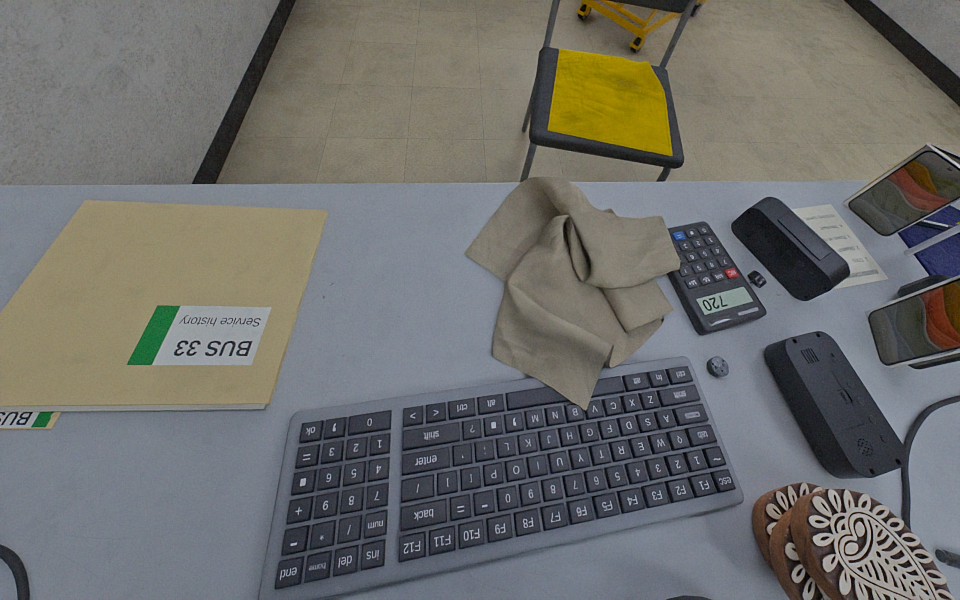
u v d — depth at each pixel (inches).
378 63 72.42
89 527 13.35
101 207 19.79
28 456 14.22
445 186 23.42
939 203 22.07
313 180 55.82
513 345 18.25
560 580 13.96
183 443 14.95
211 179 52.72
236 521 13.86
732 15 99.53
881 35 102.75
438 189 23.23
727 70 84.64
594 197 24.26
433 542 13.44
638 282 20.47
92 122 35.40
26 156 29.92
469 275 20.30
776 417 18.01
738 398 18.30
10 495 13.58
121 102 38.50
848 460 15.76
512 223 22.40
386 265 20.08
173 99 45.69
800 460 17.09
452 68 74.09
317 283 19.13
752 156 69.58
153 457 14.61
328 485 14.08
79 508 13.59
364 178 57.05
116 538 13.27
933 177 21.93
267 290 18.36
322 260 19.84
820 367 17.86
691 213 24.42
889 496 16.69
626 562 14.45
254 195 21.55
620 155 40.92
